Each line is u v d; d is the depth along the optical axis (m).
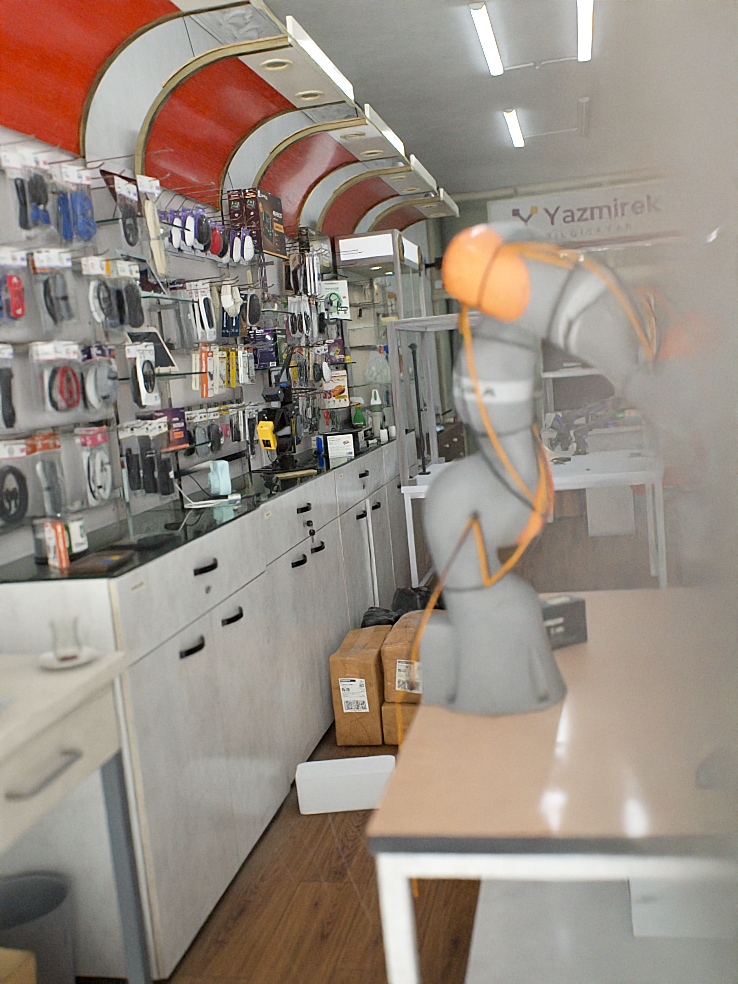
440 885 2.622
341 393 5.468
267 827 3.056
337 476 4.119
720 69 0.054
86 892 2.273
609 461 0.064
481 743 1.592
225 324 4.024
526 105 6.737
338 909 2.553
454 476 1.712
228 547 2.817
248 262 4.510
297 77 3.576
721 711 0.059
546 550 6.888
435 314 10.272
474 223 11.223
